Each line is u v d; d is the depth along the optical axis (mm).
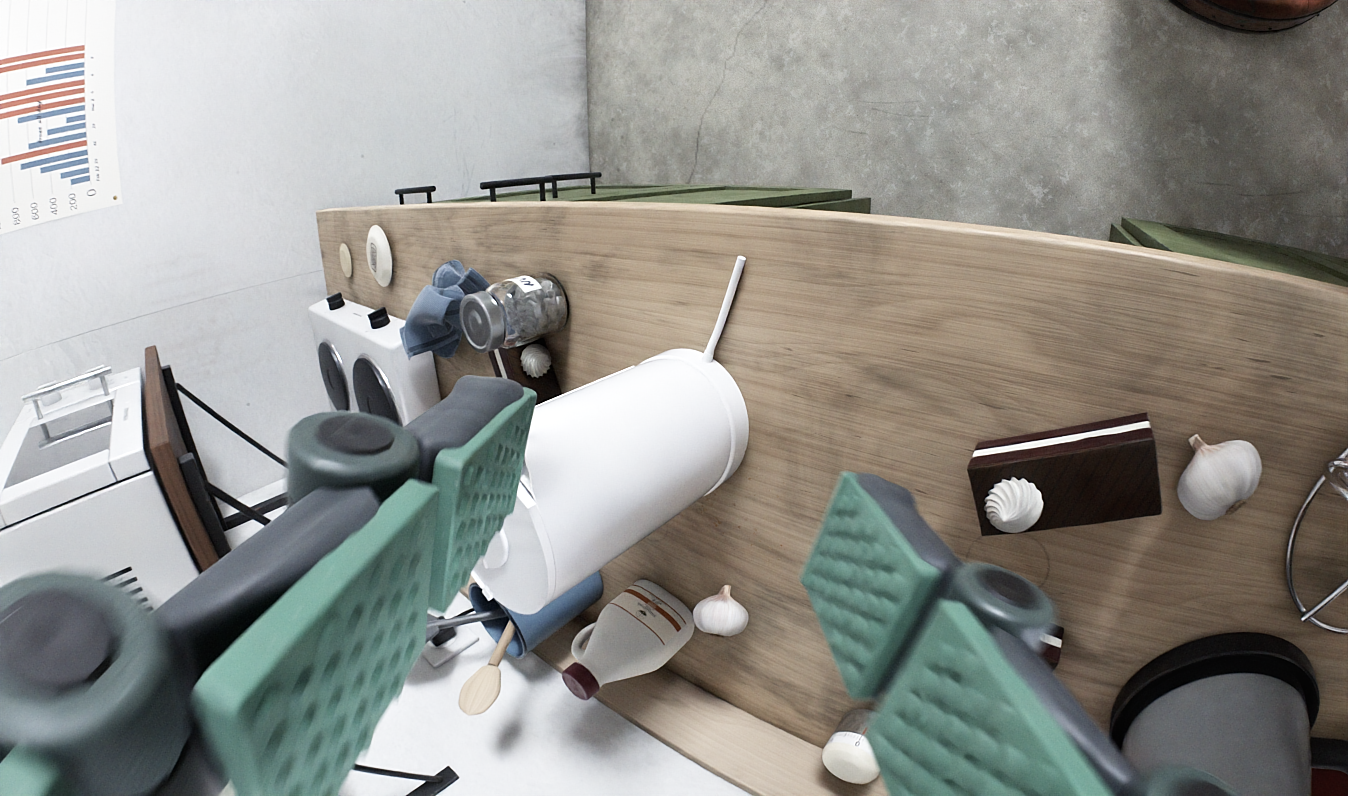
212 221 873
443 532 61
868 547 80
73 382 516
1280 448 225
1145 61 792
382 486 51
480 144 1392
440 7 1188
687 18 1375
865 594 76
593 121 1672
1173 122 795
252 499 988
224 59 807
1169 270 254
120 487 415
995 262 320
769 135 1341
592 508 326
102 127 631
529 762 526
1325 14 514
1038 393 322
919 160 1142
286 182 994
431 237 716
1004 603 58
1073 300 295
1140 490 257
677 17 1391
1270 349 222
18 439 406
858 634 73
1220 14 609
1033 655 51
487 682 495
